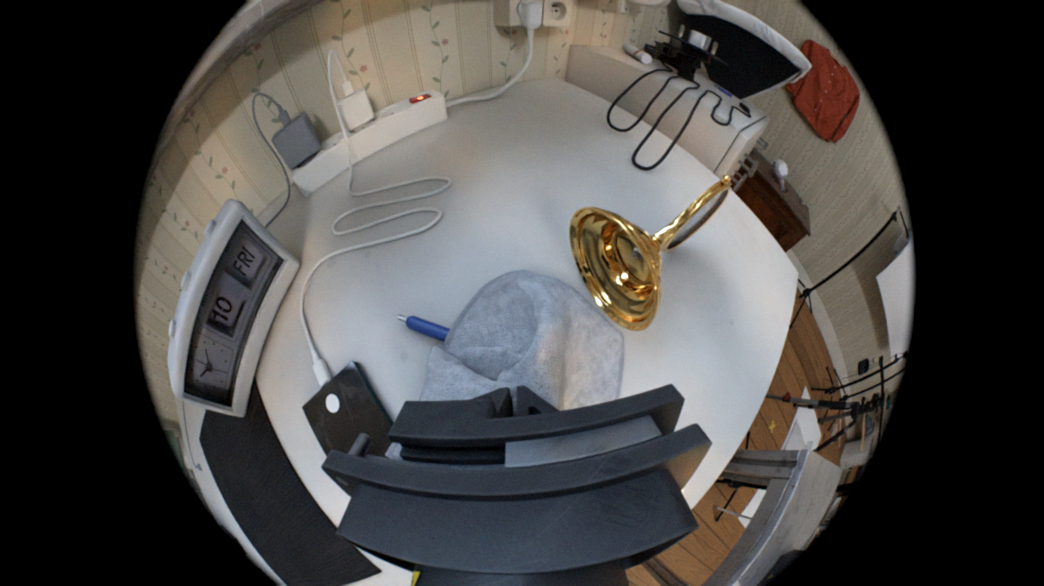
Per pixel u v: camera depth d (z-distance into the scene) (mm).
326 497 90
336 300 167
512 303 157
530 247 195
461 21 217
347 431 116
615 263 165
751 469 156
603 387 144
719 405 136
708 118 248
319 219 209
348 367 137
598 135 283
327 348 149
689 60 278
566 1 216
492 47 286
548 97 339
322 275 177
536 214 211
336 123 238
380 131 243
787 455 110
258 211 219
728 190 131
